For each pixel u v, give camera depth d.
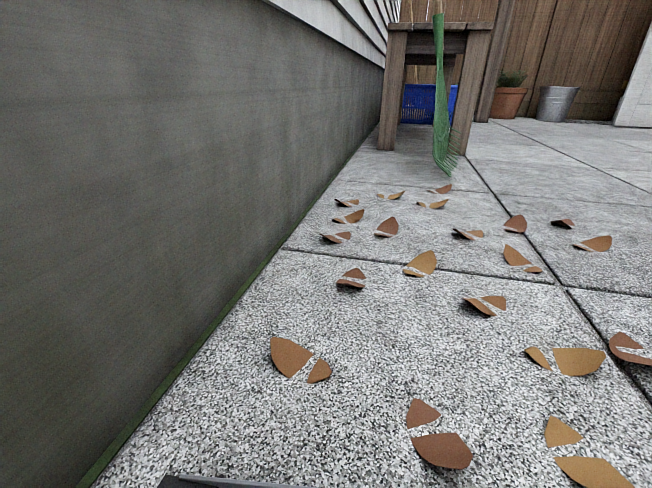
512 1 2.208
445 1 2.865
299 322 0.394
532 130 2.174
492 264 0.533
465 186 0.938
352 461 0.251
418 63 2.058
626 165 1.248
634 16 2.634
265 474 0.241
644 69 2.293
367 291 0.456
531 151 1.469
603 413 0.293
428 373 0.329
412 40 1.263
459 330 0.388
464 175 1.052
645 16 2.620
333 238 0.606
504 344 0.369
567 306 0.435
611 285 0.485
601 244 0.597
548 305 0.436
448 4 2.868
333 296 0.443
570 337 0.382
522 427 0.279
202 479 0.229
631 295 0.473
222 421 0.278
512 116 2.838
